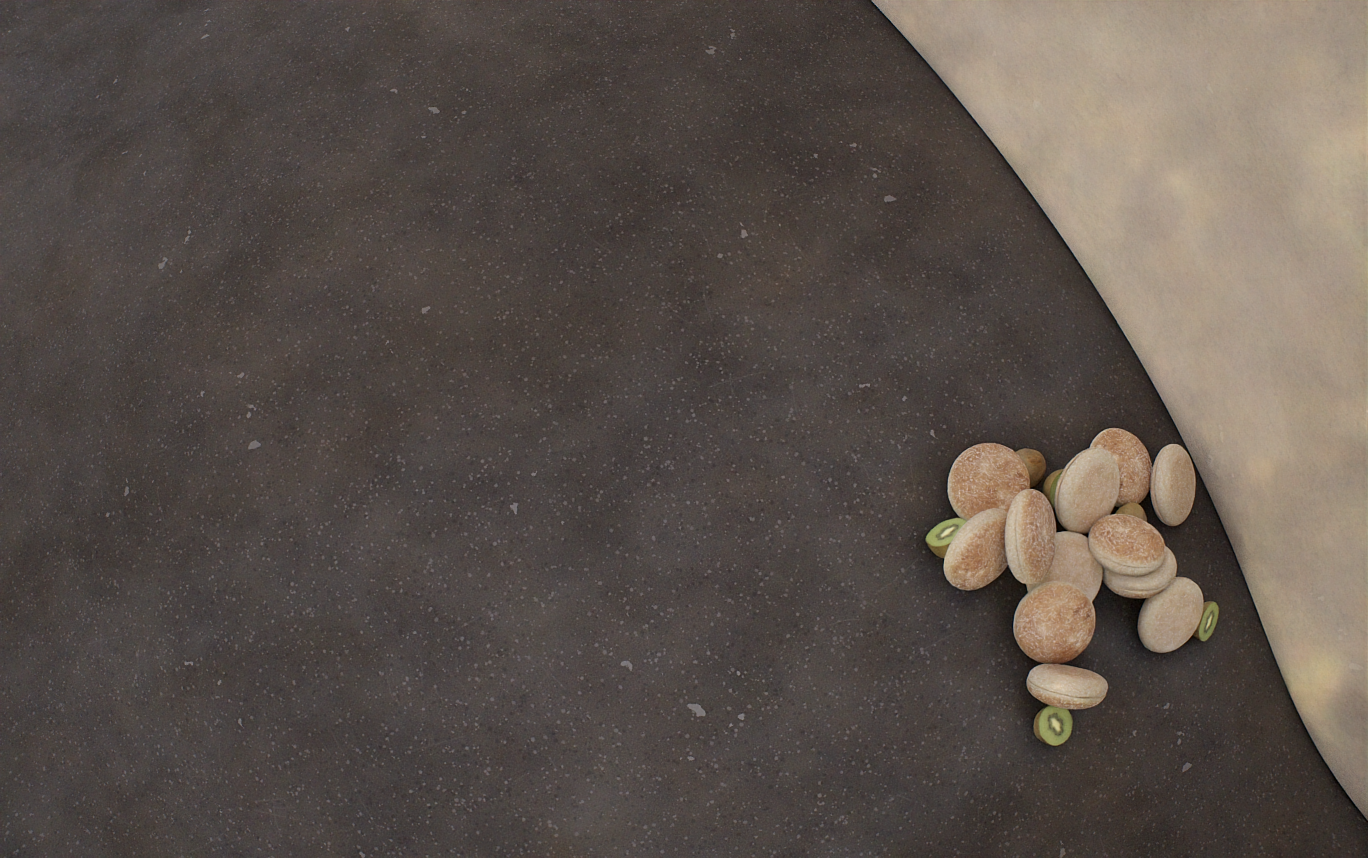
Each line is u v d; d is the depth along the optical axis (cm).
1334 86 62.7
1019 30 109.5
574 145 126.1
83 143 127.6
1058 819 90.5
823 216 122.8
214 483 103.5
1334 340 73.9
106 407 106.7
